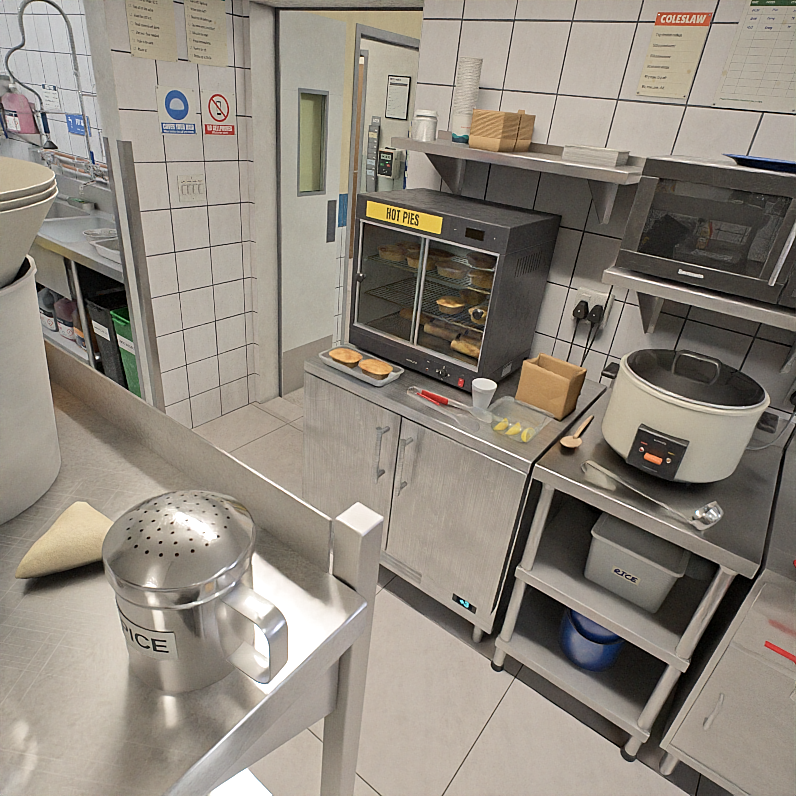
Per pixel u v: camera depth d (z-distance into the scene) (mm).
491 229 1582
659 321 1835
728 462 1415
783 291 1264
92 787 257
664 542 1597
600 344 1983
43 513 410
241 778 757
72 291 3130
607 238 1846
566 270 1967
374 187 4950
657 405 1390
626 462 1466
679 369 1461
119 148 2269
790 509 1439
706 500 1438
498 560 1715
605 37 1655
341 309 3797
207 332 2944
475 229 1611
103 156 3249
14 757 265
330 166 3126
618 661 1836
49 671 304
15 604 339
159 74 2269
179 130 2418
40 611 337
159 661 286
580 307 1910
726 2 1462
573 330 2027
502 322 1751
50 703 289
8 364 363
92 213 3640
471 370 1792
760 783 1451
